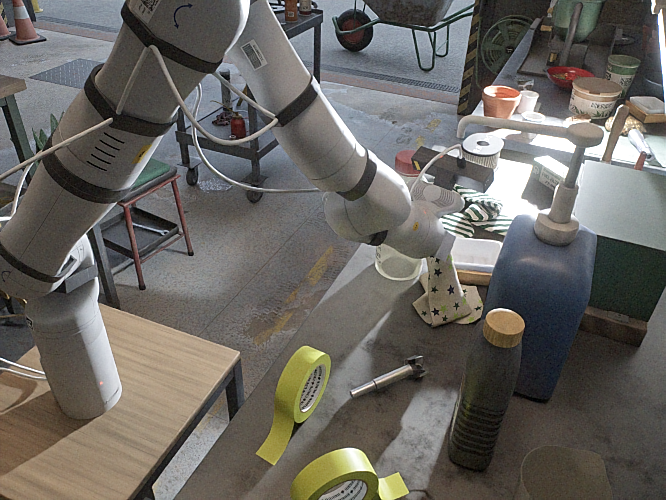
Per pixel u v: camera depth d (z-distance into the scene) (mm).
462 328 939
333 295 999
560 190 710
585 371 868
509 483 711
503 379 624
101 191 581
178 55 468
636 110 1772
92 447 815
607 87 1766
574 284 698
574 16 1970
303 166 605
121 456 805
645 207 933
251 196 2887
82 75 4443
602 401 821
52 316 746
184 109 471
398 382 840
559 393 831
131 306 2261
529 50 2302
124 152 549
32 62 4670
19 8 4975
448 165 823
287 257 2558
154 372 934
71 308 755
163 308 2257
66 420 852
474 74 3802
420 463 730
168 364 949
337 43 5372
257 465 722
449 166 822
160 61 460
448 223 1186
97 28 5568
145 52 461
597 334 932
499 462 735
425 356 885
